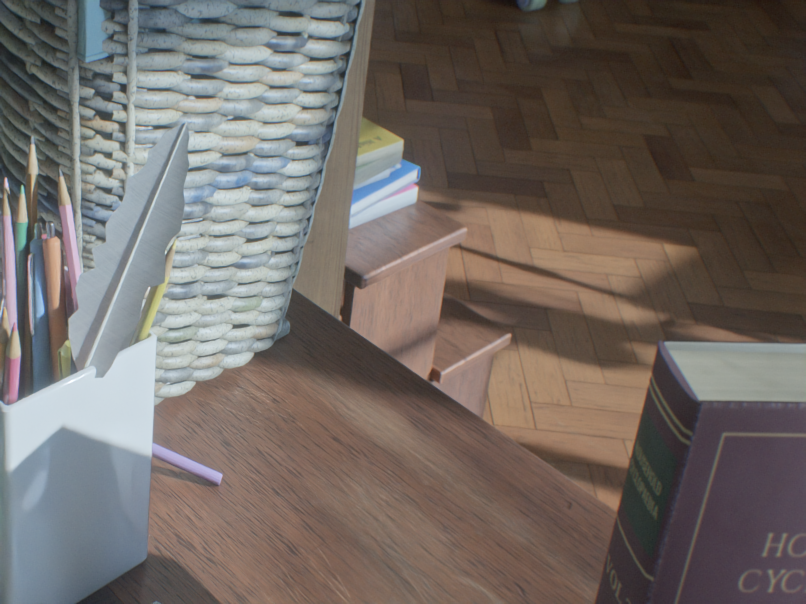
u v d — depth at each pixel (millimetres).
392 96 3347
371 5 1469
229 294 898
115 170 774
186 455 871
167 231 609
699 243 2796
